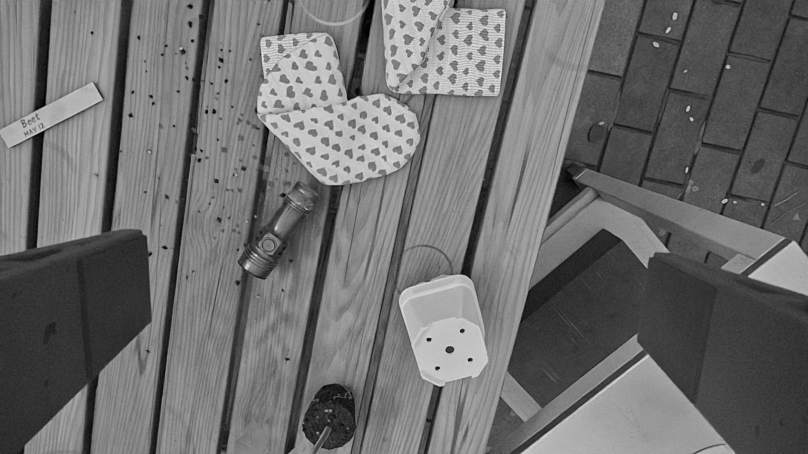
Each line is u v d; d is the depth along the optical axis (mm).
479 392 577
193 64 503
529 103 512
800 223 1361
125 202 530
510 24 497
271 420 582
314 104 487
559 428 634
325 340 563
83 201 530
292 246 541
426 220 536
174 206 532
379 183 528
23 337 76
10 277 73
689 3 1247
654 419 632
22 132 511
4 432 73
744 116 1302
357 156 506
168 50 500
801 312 74
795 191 1344
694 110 1299
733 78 1283
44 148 519
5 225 535
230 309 555
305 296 552
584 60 504
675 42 1267
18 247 539
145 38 498
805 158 1325
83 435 586
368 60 503
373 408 580
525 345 1081
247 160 522
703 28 1259
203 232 537
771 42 1266
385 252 543
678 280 100
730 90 1289
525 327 1073
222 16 494
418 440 589
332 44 485
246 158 522
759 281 90
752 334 80
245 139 518
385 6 474
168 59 502
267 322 558
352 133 497
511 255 544
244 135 517
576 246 1142
